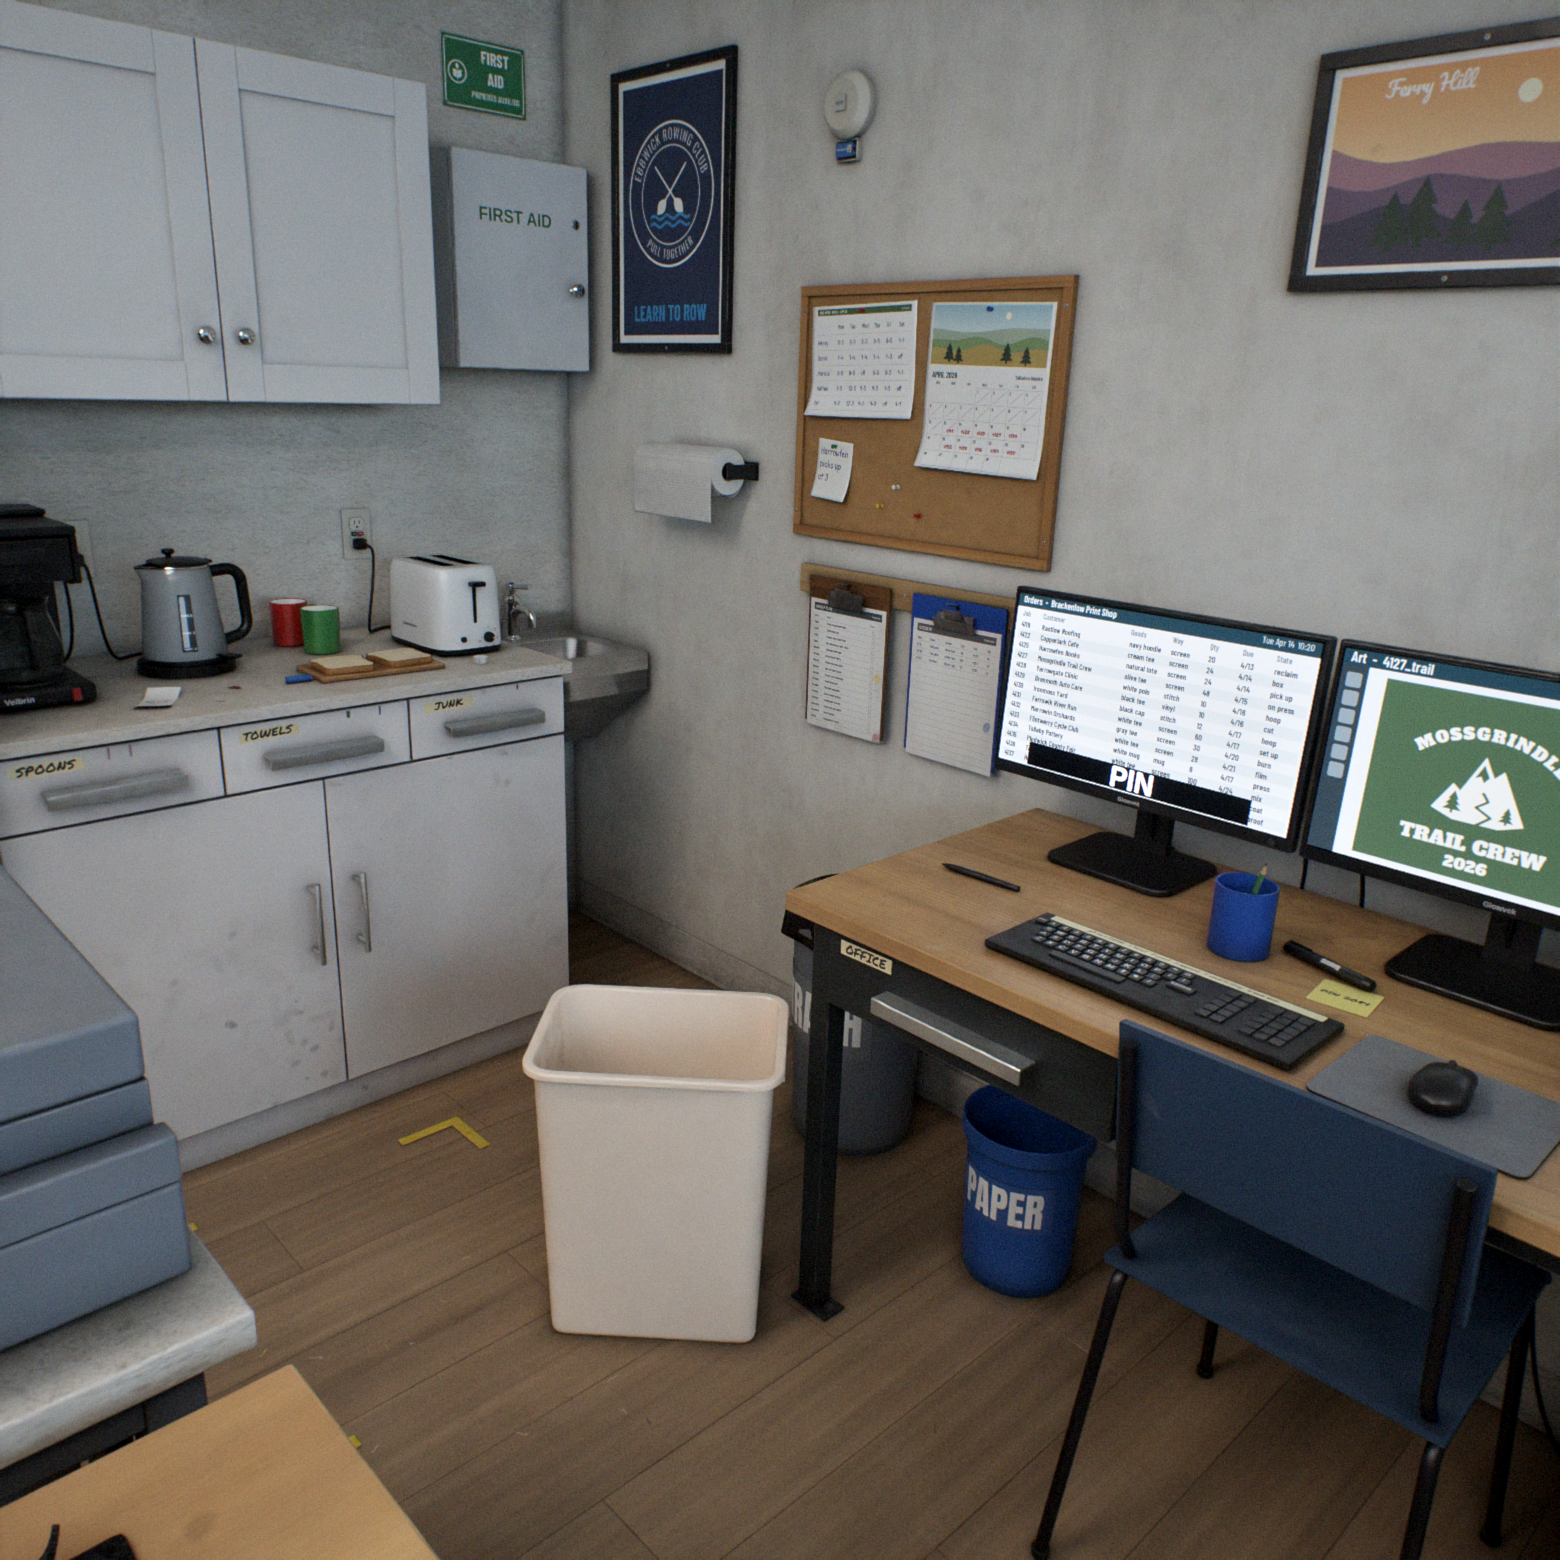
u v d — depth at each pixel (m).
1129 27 1.988
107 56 2.137
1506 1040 1.538
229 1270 2.164
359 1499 0.708
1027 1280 2.147
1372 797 1.733
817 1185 2.046
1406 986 1.672
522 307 2.942
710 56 2.639
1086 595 2.236
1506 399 1.702
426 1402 1.901
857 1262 2.237
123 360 2.264
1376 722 1.717
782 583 2.798
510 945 2.803
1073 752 2.073
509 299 2.915
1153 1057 1.430
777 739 2.906
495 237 2.855
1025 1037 1.646
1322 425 1.885
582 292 3.005
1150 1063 1.437
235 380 2.402
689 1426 1.874
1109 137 2.046
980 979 1.659
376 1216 2.315
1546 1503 1.792
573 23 2.964
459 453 3.083
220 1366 1.956
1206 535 2.051
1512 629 1.749
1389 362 1.801
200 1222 2.283
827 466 2.620
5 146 2.076
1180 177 1.973
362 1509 0.702
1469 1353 1.454
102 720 2.152
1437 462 1.779
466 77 2.870
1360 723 1.733
